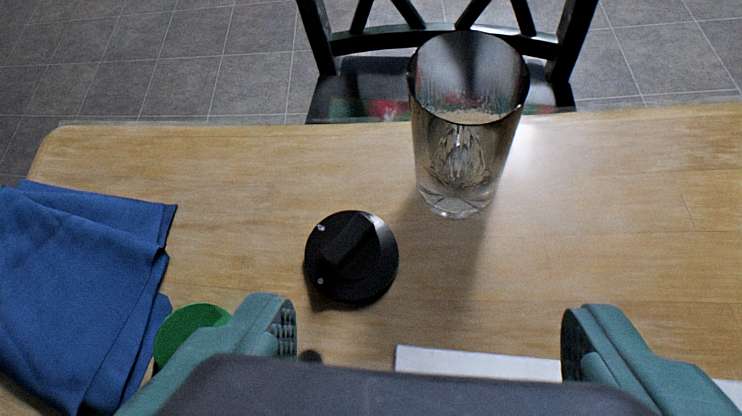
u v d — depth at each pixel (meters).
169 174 0.464
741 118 0.324
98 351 0.345
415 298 0.325
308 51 1.533
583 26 0.638
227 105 1.482
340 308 0.336
